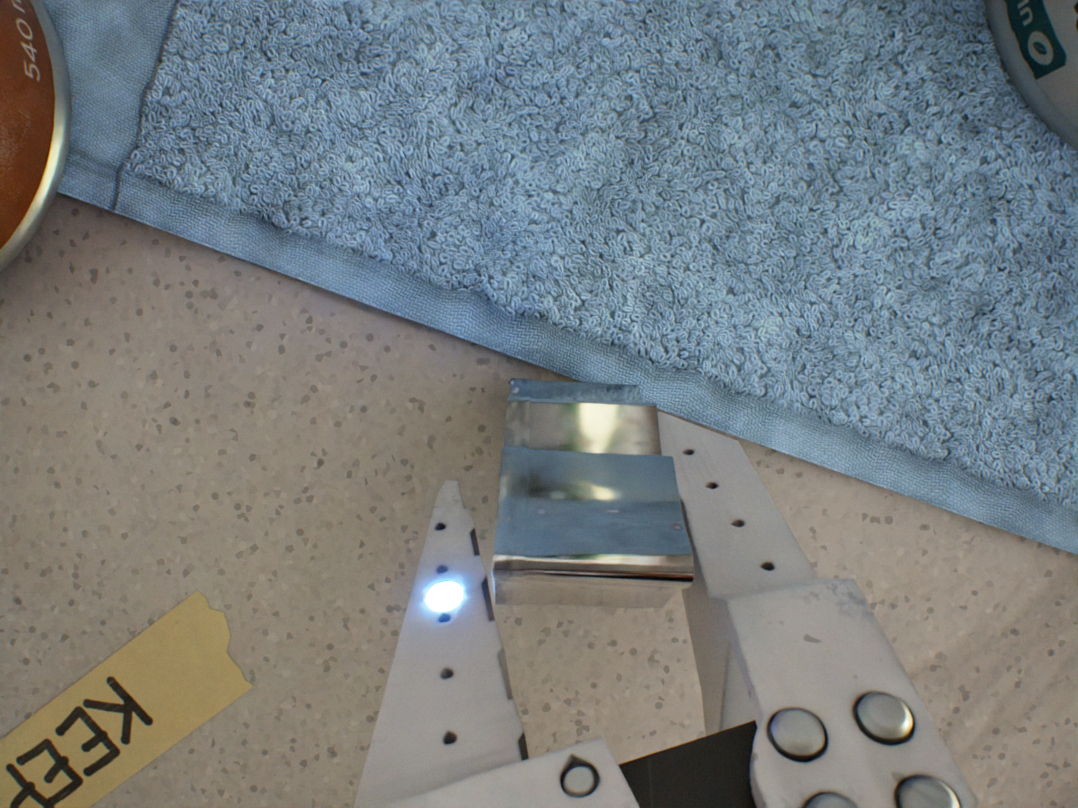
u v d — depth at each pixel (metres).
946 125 0.161
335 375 0.171
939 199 0.163
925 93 0.161
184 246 0.169
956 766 0.084
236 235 0.165
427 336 0.170
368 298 0.165
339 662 0.176
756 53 0.161
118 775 0.178
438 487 0.173
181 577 0.175
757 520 0.128
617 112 0.162
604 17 0.160
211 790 0.179
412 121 0.162
